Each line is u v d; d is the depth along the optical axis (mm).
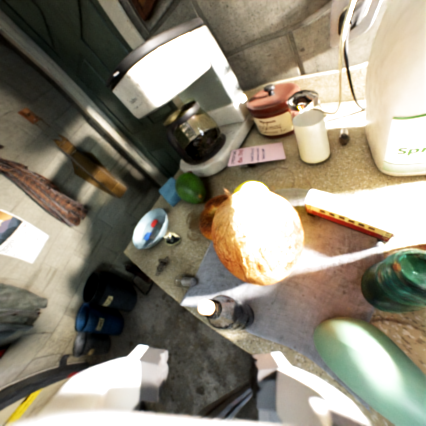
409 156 172
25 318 927
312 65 345
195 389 836
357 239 201
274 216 159
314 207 234
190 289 295
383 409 94
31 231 1031
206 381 845
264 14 294
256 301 230
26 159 958
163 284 337
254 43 369
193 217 407
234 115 466
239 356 868
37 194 960
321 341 131
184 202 462
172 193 467
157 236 432
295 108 242
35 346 1089
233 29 352
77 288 1344
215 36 391
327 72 329
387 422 114
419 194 178
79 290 1354
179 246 376
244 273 174
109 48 602
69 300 1276
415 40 120
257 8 290
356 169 256
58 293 1202
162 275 352
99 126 1205
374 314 145
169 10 361
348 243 206
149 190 1826
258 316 216
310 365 149
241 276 183
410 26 123
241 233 157
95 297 1200
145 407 890
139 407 905
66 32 617
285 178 331
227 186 408
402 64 128
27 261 1015
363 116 304
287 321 193
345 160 277
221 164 436
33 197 943
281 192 316
